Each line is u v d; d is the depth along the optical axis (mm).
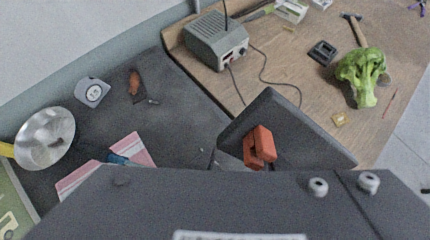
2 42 278
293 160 143
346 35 643
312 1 699
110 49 449
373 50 411
